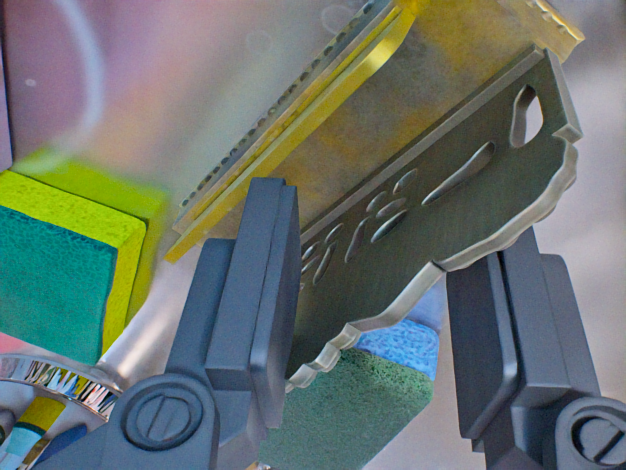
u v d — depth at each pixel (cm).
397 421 19.7
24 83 17.5
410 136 13.4
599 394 7.3
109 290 20.0
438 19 11.5
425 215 9.8
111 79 16.7
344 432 20.9
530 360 6.8
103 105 17.4
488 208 8.0
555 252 17.3
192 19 15.0
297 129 10.8
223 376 7.0
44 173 19.9
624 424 6.7
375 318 8.3
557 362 6.8
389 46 9.7
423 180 11.3
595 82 13.7
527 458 6.9
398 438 26.0
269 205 8.7
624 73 13.4
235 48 15.2
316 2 14.0
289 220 8.6
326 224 15.0
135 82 16.6
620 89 13.7
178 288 22.4
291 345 10.3
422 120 13.1
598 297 18.1
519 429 7.0
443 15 11.5
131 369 27.2
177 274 21.9
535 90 10.0
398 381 18.2
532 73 10.9
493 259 8.1
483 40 11.6
